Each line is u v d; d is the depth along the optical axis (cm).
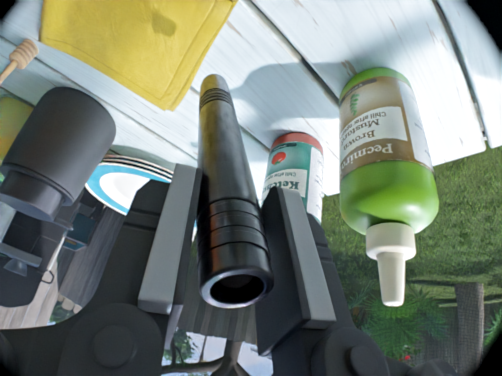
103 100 28.9
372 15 15.9
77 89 27.5
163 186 6.0
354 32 17.2
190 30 19.1
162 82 24.2
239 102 25.2
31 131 23.7
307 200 22.9
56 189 24.7
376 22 16.2
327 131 26.2
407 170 13.8
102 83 26.2
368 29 16.8
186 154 35.1
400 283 13.1
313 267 5.0
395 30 16.3
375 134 15.7
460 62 22.0
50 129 24.2
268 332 5.3
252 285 5.2
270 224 6.6
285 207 6.1
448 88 18.9
